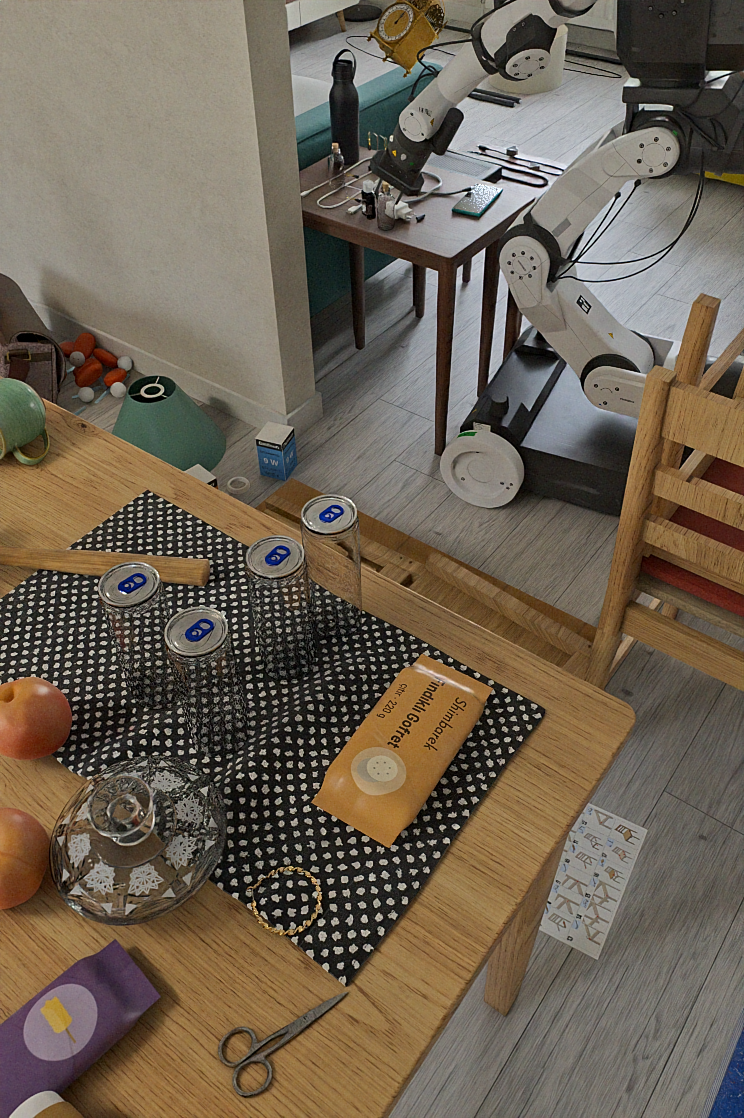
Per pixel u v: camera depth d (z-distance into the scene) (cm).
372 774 82.7
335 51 470.2
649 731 179.2
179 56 190.0
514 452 213.6
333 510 90.5
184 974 74.8
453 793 85.6
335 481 233.1
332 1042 71.1
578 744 89.7
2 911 78.8
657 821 165.7
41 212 253.0
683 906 154.7
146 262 237.6
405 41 174.3
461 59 166.1
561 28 426.5
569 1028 141.5
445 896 79.1
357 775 82.7
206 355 245.7
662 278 303.0
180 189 213.5
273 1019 72.3
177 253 227.8
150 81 199.1
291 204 207.2
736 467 157.5
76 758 88.8
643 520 130.0
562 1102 134.5
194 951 76.1
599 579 207.9
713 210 337.4
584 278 303.8
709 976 146.7
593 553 213.7
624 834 163.9
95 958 74.1
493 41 159.5
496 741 89.5
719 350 272.6
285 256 213.0
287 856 81.4
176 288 236.4
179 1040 71.4
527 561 212.2
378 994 73.5
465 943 76.3
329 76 444.2
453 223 210.2
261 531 111.5
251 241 209.3
